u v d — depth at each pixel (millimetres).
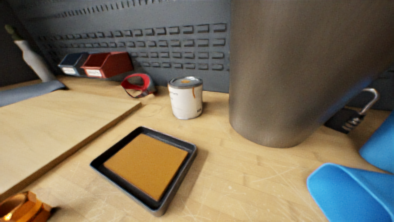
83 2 445
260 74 165
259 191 163
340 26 102
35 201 132
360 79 124
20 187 173
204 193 163
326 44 112
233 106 247
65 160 216
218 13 325
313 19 108
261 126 204
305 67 129
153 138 241
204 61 408
